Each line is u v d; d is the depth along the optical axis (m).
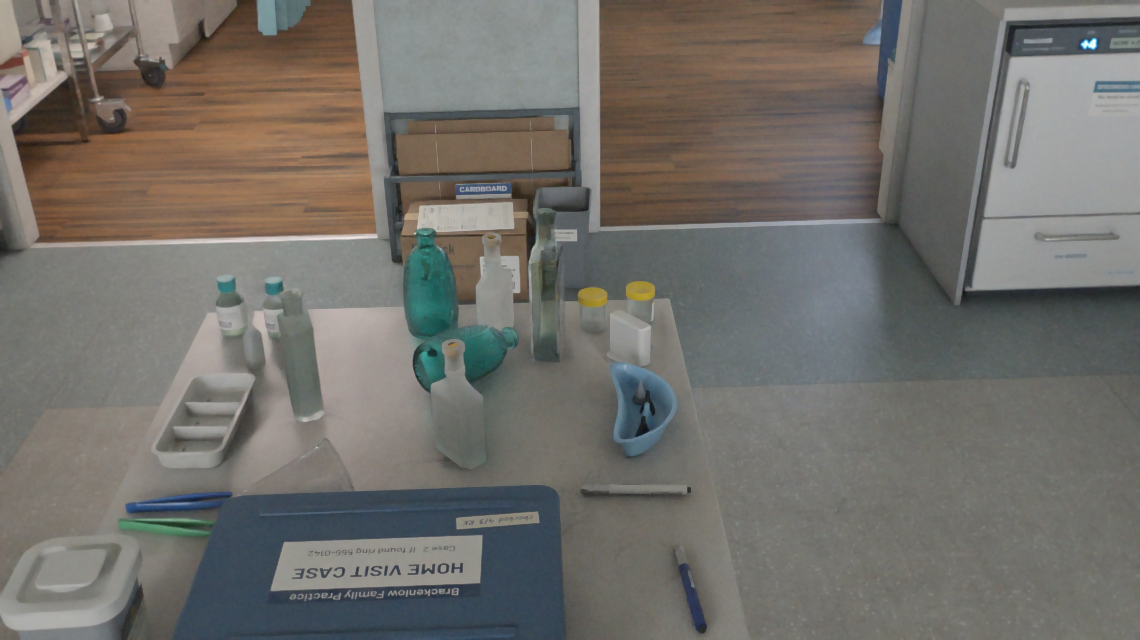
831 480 2.783
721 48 6.090
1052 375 3.182
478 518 1.204
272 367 1.727
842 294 3.625
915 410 3.043
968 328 3.420
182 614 1.089
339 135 5.015
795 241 3.975
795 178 4.478
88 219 4.260
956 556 2.535
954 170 3.505
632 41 6.245
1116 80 3.212
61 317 3.592
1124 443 2.895
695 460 1.499
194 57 6.127
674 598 1.274
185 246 4.036
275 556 1.159
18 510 2.745
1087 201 3.382
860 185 4.403
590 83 3.813
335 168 4.669
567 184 3.883
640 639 1.220
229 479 1.483
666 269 3.804
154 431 1.583
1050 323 3.437
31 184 4.575
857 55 5.923
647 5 6.936
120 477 2.852
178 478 1.487
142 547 1.369
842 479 2.786
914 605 2.404
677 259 3.869
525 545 1.165
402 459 1.514
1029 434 2.937
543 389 1.658
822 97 5.340
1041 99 3.231
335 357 1.749
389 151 3.873
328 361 1.739
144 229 4.171
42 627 1.075
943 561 2.522
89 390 3.212
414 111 3.854
